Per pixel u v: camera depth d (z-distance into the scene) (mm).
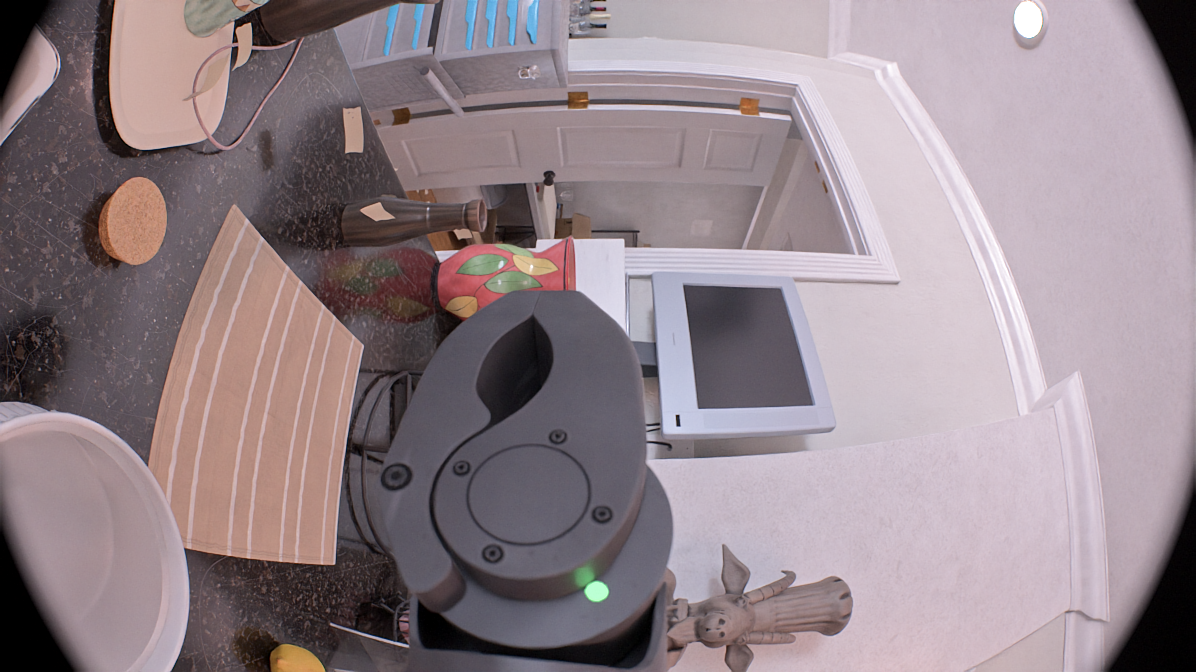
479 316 156
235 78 257
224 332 286
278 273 362
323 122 411
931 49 1373
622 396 118
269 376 346
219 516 249
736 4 2145
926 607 644
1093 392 694
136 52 139
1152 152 407
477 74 1227
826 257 1254
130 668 63
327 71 397
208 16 177
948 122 1399
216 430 265
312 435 410
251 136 298
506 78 1271
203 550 219
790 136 2224
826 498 800
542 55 1135
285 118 343
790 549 758
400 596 558
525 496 93
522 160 2106
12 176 75
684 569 758
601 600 85
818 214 2958
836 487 808
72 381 126
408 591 585
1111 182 582
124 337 175
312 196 411
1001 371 1055
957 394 1040
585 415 113
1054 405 807
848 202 1377
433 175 2178
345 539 445
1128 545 425
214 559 229
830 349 1134
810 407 876
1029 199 988
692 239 4555
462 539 84
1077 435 711
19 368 87
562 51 1181
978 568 658
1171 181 365
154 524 108
